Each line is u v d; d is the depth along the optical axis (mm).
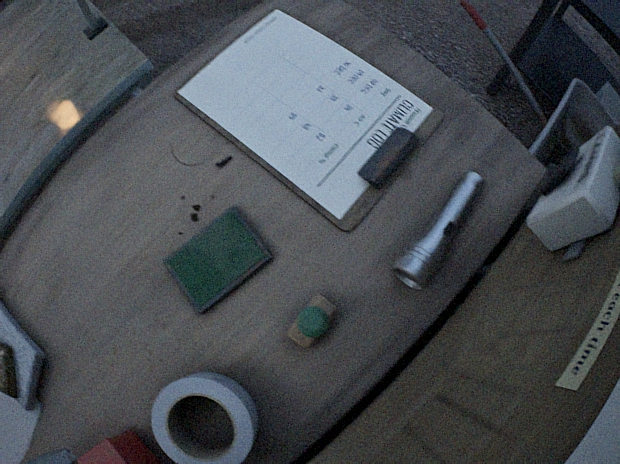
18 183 627
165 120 492
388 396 360
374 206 467
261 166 477
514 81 1575
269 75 504
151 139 485
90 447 381
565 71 1343
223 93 497
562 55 1370
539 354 187
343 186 467
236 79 503
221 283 429
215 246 439
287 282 443
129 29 1630
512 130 1509
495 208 469
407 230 460
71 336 419
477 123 499
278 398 411
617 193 201
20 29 769
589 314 164
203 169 475
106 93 674
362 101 496
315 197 463
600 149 212
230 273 432
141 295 436
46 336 417
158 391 408
